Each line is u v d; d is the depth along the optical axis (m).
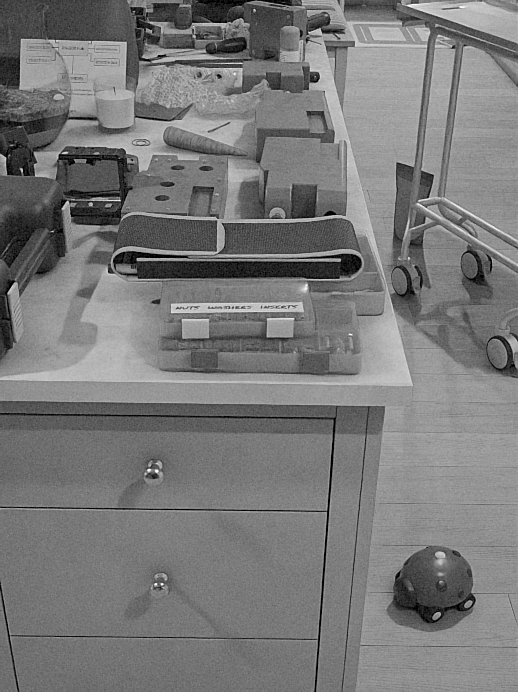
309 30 2.452
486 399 2.690
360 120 4.916
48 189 1.262
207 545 1.223
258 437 1.134
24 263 1.147
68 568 1.244
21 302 1.210
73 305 1.206
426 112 3.067
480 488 2.348
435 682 1.836
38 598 1.273
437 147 4.567
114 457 1.149
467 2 3.019
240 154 1.676
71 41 1.857
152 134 1.796
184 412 1.115
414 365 2.842
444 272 3.390
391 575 2.084
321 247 1.180
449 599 1.942
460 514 2.262
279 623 1.297
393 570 2.097
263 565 1.242
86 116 1.864
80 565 1.242
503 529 2.219
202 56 2.315
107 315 1.185
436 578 1.940
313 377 1.069
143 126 1.837
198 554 1.232
